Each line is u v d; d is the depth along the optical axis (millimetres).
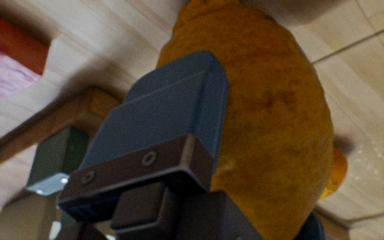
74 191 93
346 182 369
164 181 80
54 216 320
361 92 243
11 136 297
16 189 335
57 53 214
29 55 197
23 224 328
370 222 479
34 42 203
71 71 227
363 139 296
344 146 306
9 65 192
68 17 191
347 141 299
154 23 194
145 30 198
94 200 90
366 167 339
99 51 212
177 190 82
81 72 228
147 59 218
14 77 200
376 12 186
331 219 470
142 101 114
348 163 333
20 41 194
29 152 272
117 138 104
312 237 156
